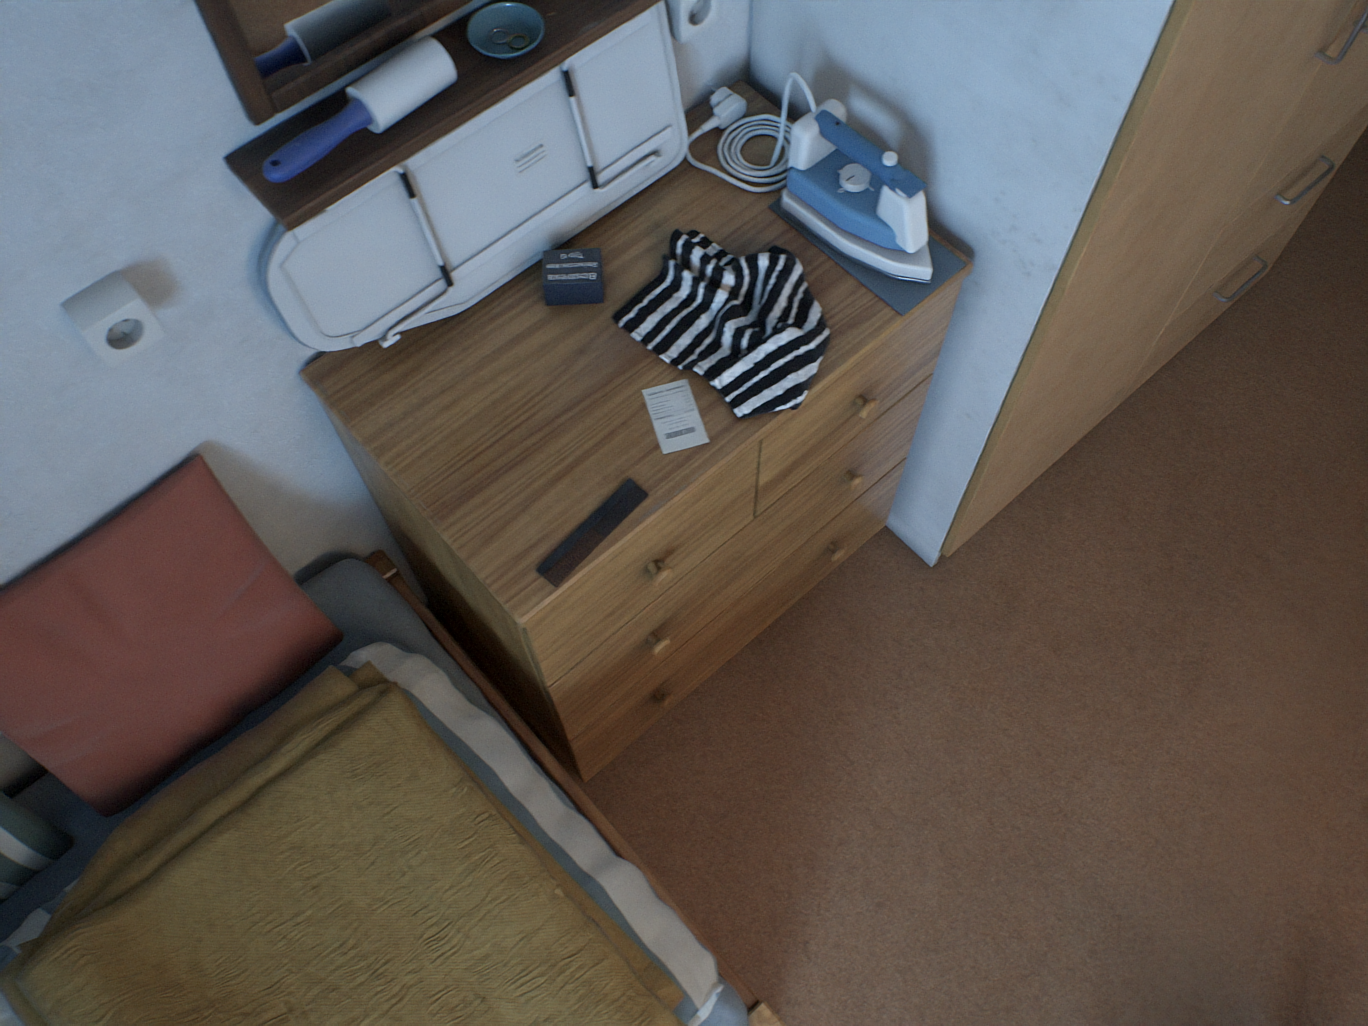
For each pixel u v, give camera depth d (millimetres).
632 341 1495
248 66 1119
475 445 1427
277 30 1124
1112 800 2066
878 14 1429
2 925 1537
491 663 1957
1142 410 2431
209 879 1414
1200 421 2418
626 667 1728
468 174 1391
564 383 1467
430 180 1360
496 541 1368
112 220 1156
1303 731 2119
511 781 1526
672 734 2128
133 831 1459
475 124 1351
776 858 2026
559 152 1464
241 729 1657
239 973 1377
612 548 1364
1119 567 2270
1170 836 2037
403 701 1515
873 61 1490
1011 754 2105
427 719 1554
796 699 2156
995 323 1631
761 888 2004
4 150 1032
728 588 1810
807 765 2100
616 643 1621
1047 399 1848
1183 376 2468
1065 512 2325
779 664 2187
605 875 1461
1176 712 2137
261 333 1407
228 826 1436
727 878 2012
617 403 1453
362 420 1445
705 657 1997
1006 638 2206
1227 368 2476
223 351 1384
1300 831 2038
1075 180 1346
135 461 1408
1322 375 2466
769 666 2185
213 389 1416
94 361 1261
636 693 1858
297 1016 1359
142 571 1425
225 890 1409
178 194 1189
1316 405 2432
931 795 2073
